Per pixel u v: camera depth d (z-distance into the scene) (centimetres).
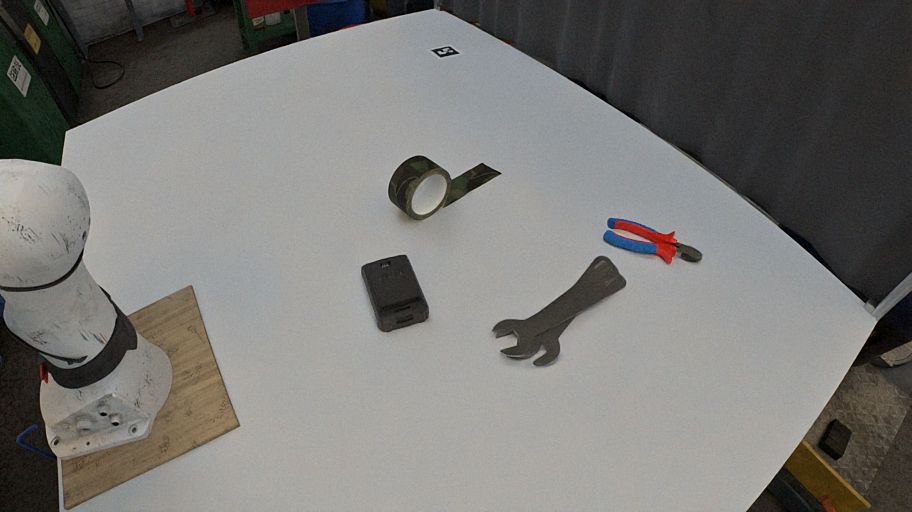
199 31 381.6
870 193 66.4
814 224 80.2
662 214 86.1
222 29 379.4
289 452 54.9
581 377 63.4
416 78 118.3
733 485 52.2
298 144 97.9
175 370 60.3
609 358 65.5
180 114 108.4
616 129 105.1
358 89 114.2
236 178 90.2
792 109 73.9
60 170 33.0
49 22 286.1
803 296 73.5
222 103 111.1
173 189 88.1
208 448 54.1
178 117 107.5
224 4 435.1
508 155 96.4
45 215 30.7
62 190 32.3
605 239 80.2
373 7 380.0
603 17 102.7
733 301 72.6
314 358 64.2
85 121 278.3
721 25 78.4
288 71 122.1
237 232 80.1
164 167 93.2
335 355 64.7
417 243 79.3
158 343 63.0
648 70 100.0
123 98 297.9
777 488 123.7
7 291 32.6
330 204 85.2
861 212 69.1
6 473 122.6
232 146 97.8
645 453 55.9
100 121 109.0
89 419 48.6
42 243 30.9
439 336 67.4
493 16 137.5
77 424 47.3
